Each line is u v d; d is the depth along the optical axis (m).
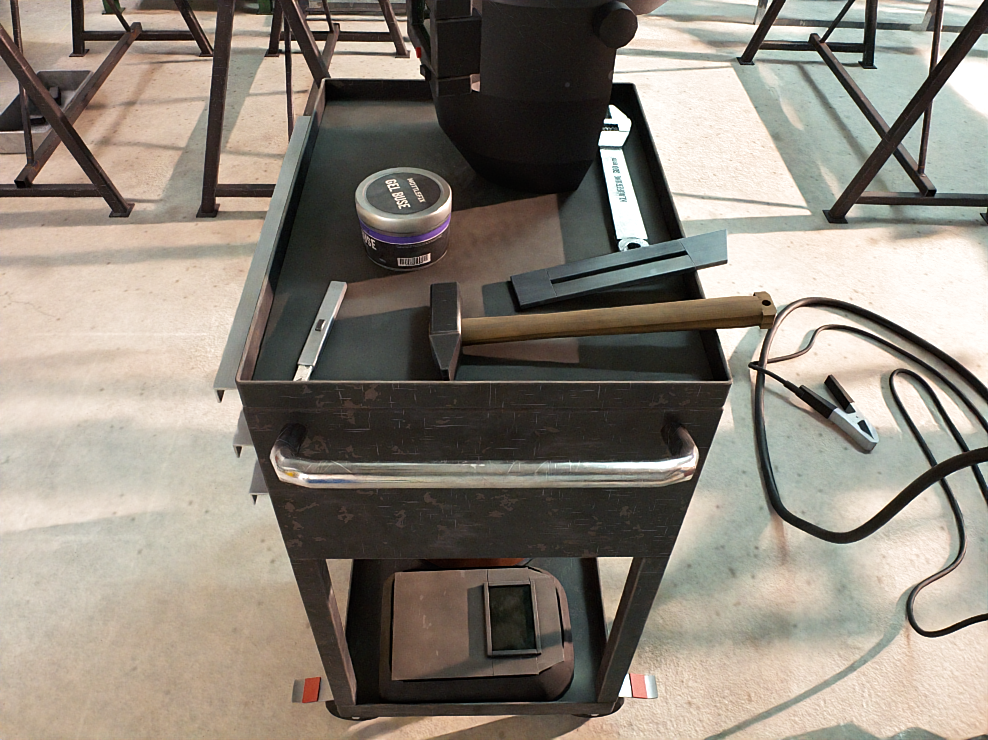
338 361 0.676
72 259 2.070
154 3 3.307
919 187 2.262
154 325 1.899
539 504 0.753
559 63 0.728
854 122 2.724
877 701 1.301
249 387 0.625
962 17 3.468
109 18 3.188
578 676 1.186
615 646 0.986
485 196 0.860
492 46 0.726
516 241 0.803
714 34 3.220
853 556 1.498
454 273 0.764
